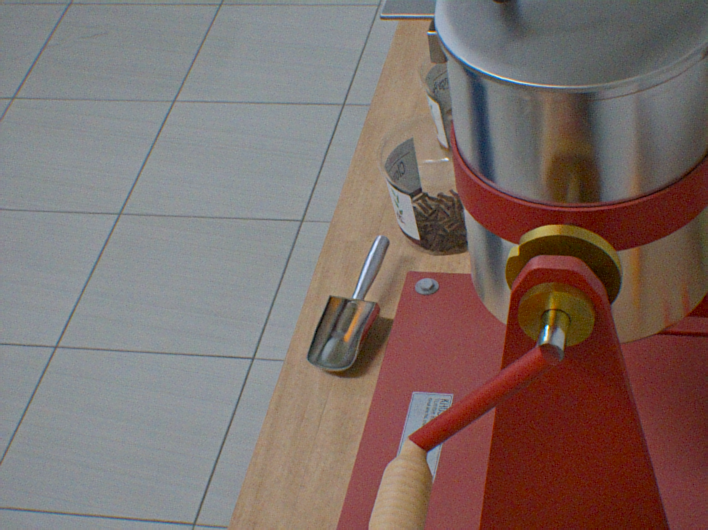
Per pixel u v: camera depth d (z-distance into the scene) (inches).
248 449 95.31
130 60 127.84
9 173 118.78
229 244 109.45
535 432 36.45
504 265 37.44
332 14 128.90
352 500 44.38
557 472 37.20
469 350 48.08
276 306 104.25
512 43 34.13
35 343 104.65
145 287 107.30
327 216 110.32
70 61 128.86
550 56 33.61
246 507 45.21
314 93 121.20
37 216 114.51
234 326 103.35
